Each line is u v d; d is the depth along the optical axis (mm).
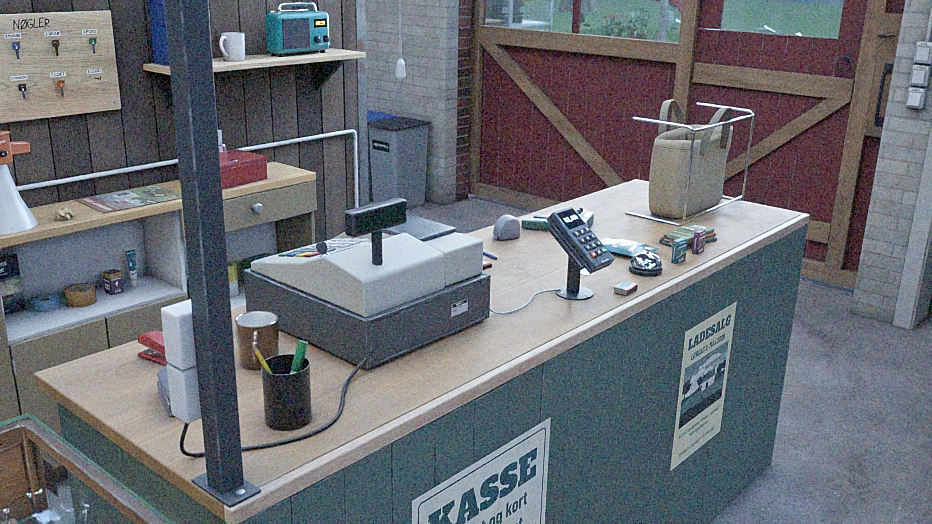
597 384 2028
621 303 2067
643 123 5398
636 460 2281
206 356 1239
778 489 2983
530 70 5865
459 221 5851
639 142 5447
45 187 2876
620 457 2205
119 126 3016
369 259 1738
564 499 2036
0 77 2679
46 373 1673
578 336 1906
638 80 5350
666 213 2727
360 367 1724
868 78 4440
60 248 2950
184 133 1139
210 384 1250
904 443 3283
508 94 6035
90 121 2936
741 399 2750
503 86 6047
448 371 1715
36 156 2831
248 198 3167
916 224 4157
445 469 1657
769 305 2742
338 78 3687
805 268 4891
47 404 2776
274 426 1492
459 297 1857
